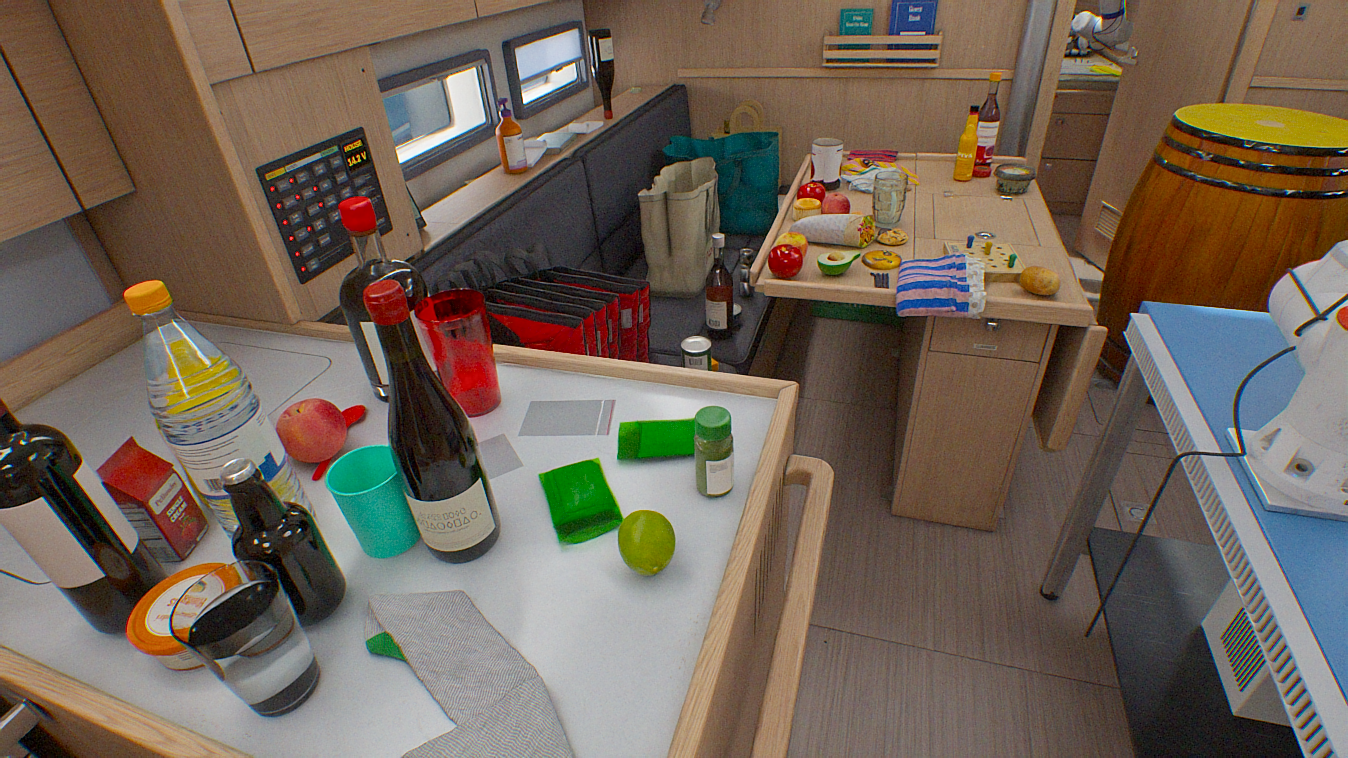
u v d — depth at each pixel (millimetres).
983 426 1633
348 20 1122
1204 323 1130
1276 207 1740
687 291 2064
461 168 2153
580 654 579
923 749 1341
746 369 1856
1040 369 1505
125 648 604
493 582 651
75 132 931
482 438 842
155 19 837
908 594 1660
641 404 883
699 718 505
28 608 648
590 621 607
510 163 1882
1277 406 931
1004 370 1534
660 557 619
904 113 2656
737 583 609
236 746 522
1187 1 2393
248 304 1101
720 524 697
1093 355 1387
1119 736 1329
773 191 2391
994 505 1756
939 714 1400
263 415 631
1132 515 1825
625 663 570
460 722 529
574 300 1133
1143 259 2041
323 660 586
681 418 852
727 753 677
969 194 1978
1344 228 1755
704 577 641
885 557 1762
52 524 532
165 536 670
